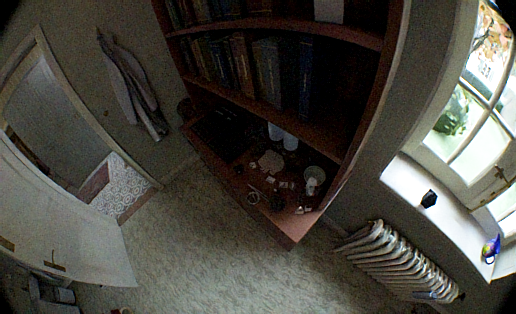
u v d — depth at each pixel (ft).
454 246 0.988
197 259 4.311
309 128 1.429
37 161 6.791
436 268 1.282
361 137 0.887
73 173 6.328
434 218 1.337
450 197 1.383
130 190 6.195
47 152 4.278
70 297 2.412
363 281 3.205
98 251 3.124
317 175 2.318
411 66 0.859
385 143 1.629
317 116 1.510
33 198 1.397
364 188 2.413
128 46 2.603
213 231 4.806
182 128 3.463
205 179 5.987
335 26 0.572
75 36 1.337
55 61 1.216
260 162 2.597
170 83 4.126
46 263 0.988
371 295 2.876
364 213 2.789
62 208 2.468
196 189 5.786
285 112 1.599
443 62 0.560
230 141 2.915
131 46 2.662
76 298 2.732
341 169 1.228
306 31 0.690
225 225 4.882
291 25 0.719
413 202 1.575
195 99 3.272
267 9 0.847
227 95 1.953
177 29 1.820
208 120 3.394
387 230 1.980
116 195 6.144
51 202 2.095
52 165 4.797
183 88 4.532
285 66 1.265
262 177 2.456
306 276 3.676
